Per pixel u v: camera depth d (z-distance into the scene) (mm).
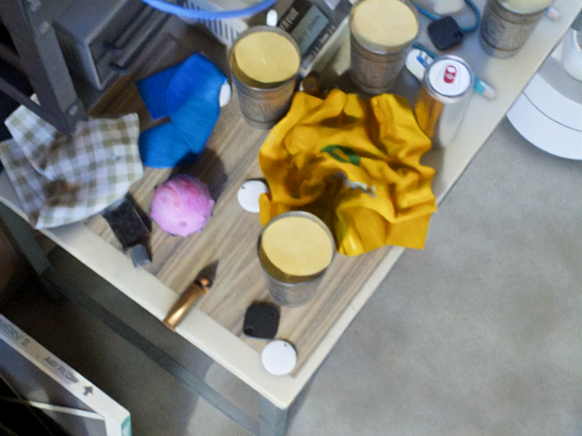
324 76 1410
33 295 2085
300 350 1285
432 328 2082
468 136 1386
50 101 968
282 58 1278
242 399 2028
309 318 1299
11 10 828
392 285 2109
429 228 2150
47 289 1979
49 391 1529
